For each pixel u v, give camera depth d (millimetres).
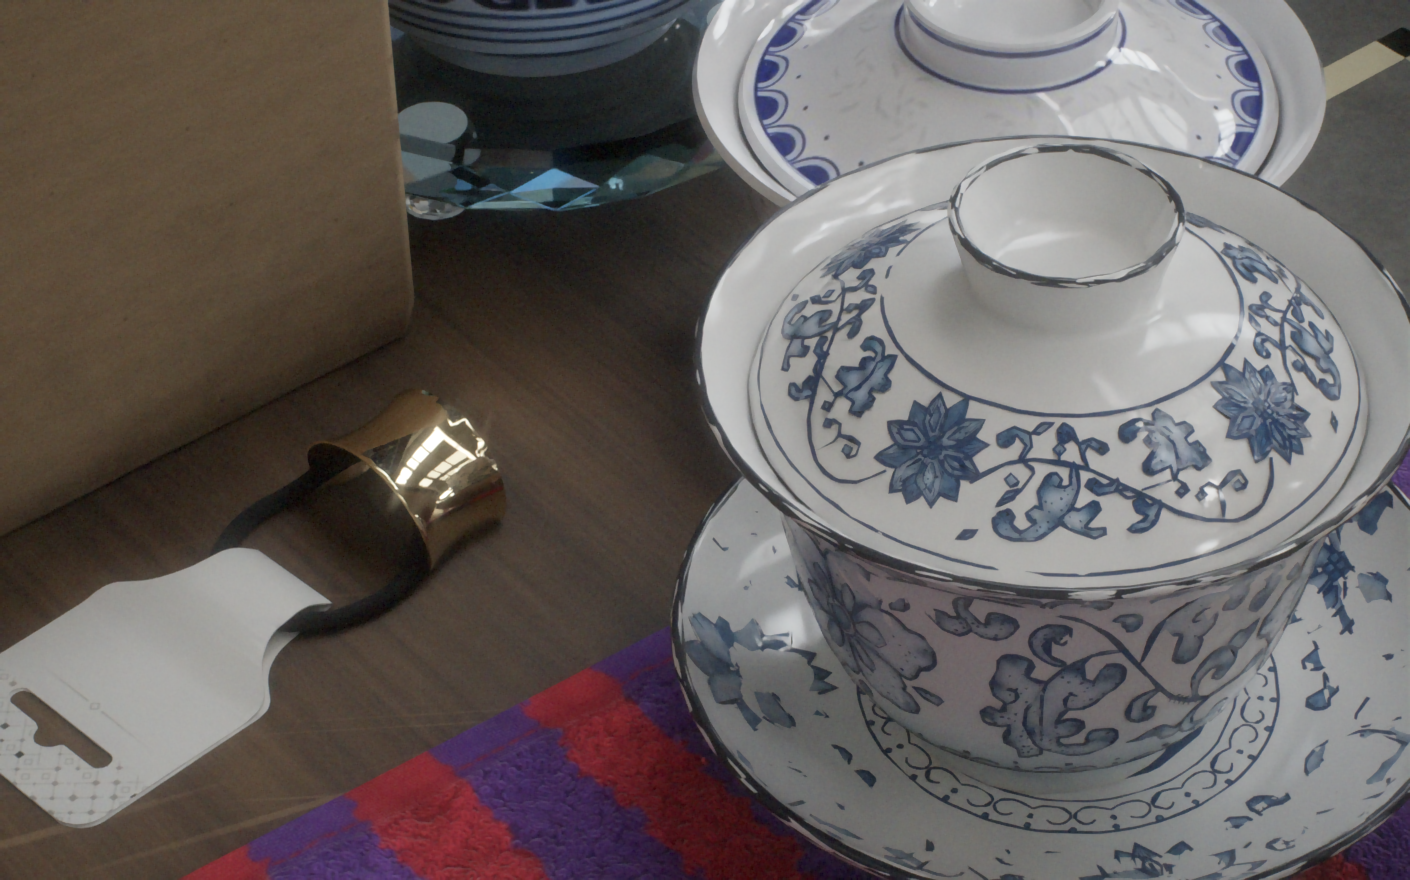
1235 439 471
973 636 476
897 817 513
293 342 601
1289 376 480
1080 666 477
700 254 635
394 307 612
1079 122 565
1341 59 2258
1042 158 488
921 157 525
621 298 626
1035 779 515
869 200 522
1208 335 478
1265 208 517
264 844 525
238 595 566
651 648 554
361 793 532
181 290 579
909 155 525
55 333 566
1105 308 470
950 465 469
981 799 517
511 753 538
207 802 537
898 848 505
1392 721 519
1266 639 494
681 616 527
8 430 570
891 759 523
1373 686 527
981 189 484
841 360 484
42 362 568
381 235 602
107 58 545
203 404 595
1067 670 478
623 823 527
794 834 524
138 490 591
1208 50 590
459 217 644
